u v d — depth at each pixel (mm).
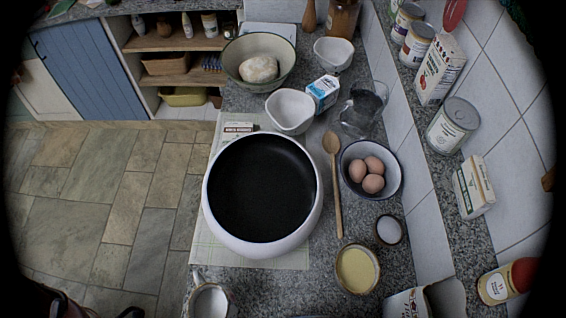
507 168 355
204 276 506
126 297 1267
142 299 1267
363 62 862
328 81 719
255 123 714
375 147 613
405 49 588
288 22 987
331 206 588
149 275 1332
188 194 1590
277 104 686
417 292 352
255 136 621
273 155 644
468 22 442
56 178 1634
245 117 726
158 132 1847
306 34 944
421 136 498
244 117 726
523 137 323
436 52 471
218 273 510
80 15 1093
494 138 386
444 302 376
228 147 583
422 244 490
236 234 540
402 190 592
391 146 663
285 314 472
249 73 748
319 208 513
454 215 406
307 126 634
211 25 1316
